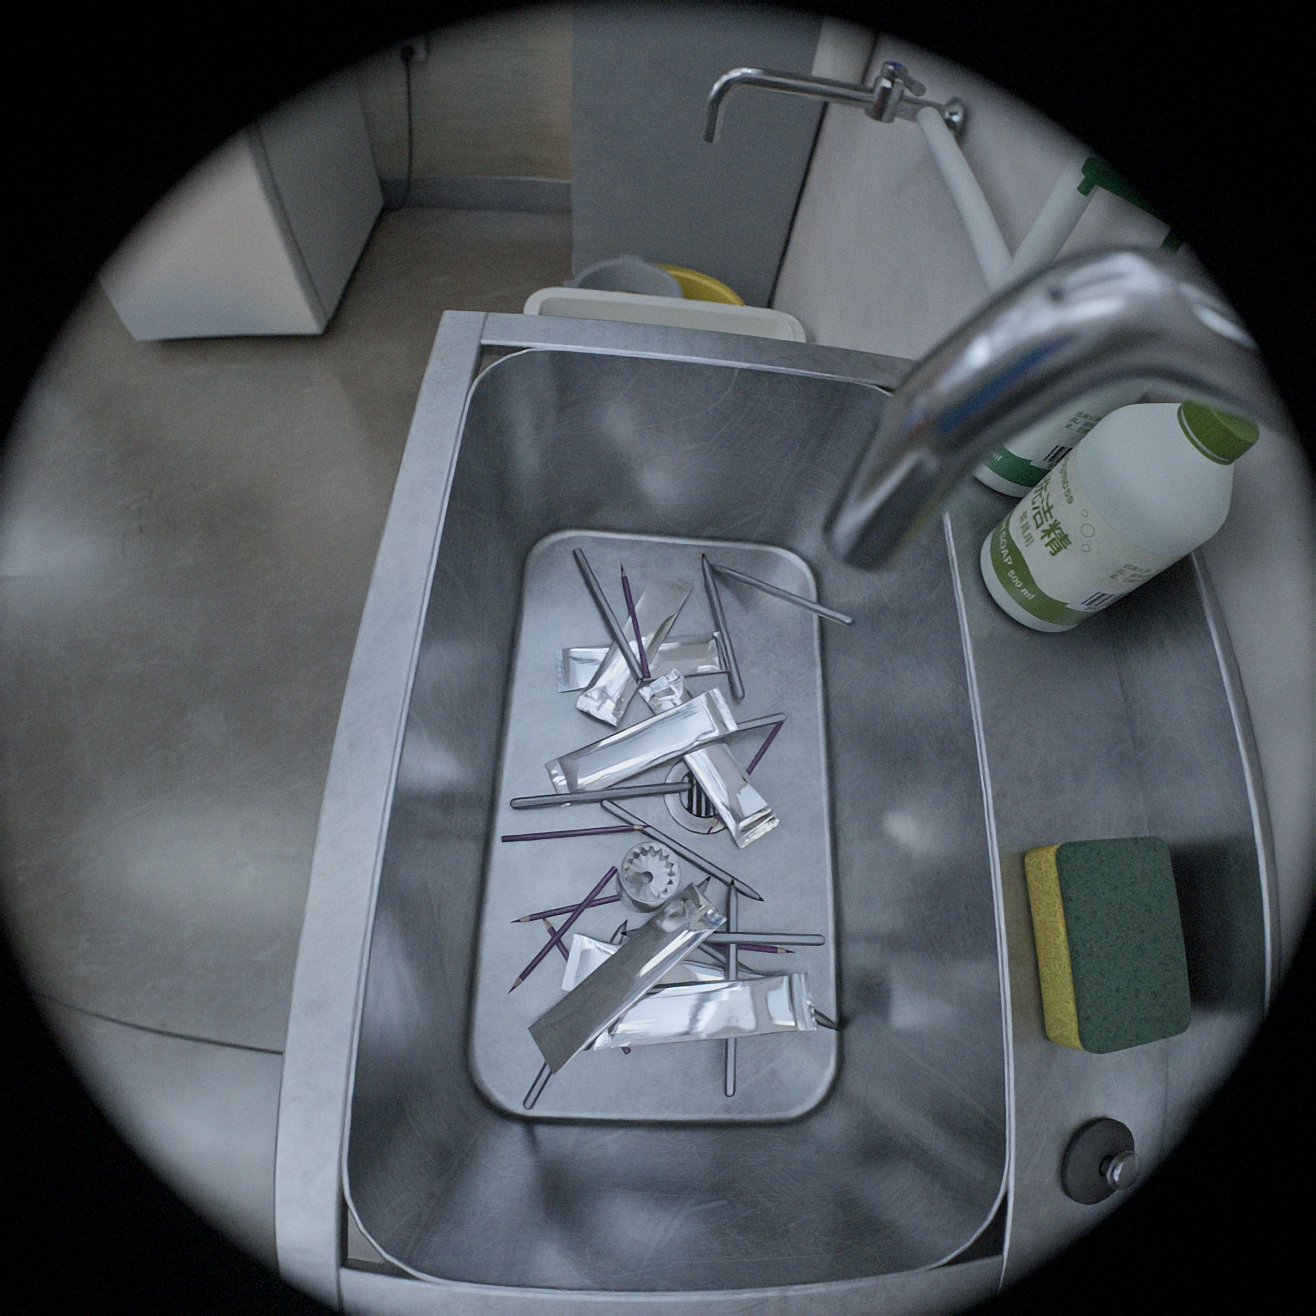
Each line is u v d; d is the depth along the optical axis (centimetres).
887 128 68.8
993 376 8.7
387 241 156.5
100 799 100.9
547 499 49.8
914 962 34.2
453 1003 36.8
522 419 41.8
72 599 113.3
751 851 46.0
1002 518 36.2
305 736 108.8
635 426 43.3
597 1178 31.1
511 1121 37.5
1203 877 26.1
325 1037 23.8
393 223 159.6
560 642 50.4
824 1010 42.5
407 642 30.1
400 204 161.6
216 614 115.2
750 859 45.8
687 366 38.6
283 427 131.7
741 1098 40.0
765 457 45.6
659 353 38.2
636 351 38.1
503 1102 38.6
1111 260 7.2
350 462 129.7
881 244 72.3
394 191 157.6
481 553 39.8
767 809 46.1
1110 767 31.1
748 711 49.8
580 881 44.2
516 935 42.5
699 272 127.0
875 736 41.7
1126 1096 25.3
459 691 36.5
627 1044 38.6
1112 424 24.7
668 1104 39.6
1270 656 24.3
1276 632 24.0
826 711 49.8
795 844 46.4
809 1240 25.4
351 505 126.0
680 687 49.1
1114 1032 23.4
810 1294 21.8
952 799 32.6
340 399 135.6
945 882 32.3
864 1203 28.5
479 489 38.6
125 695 107.9
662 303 98.9
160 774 103.7
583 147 102.2
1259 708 24.9
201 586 116.9
